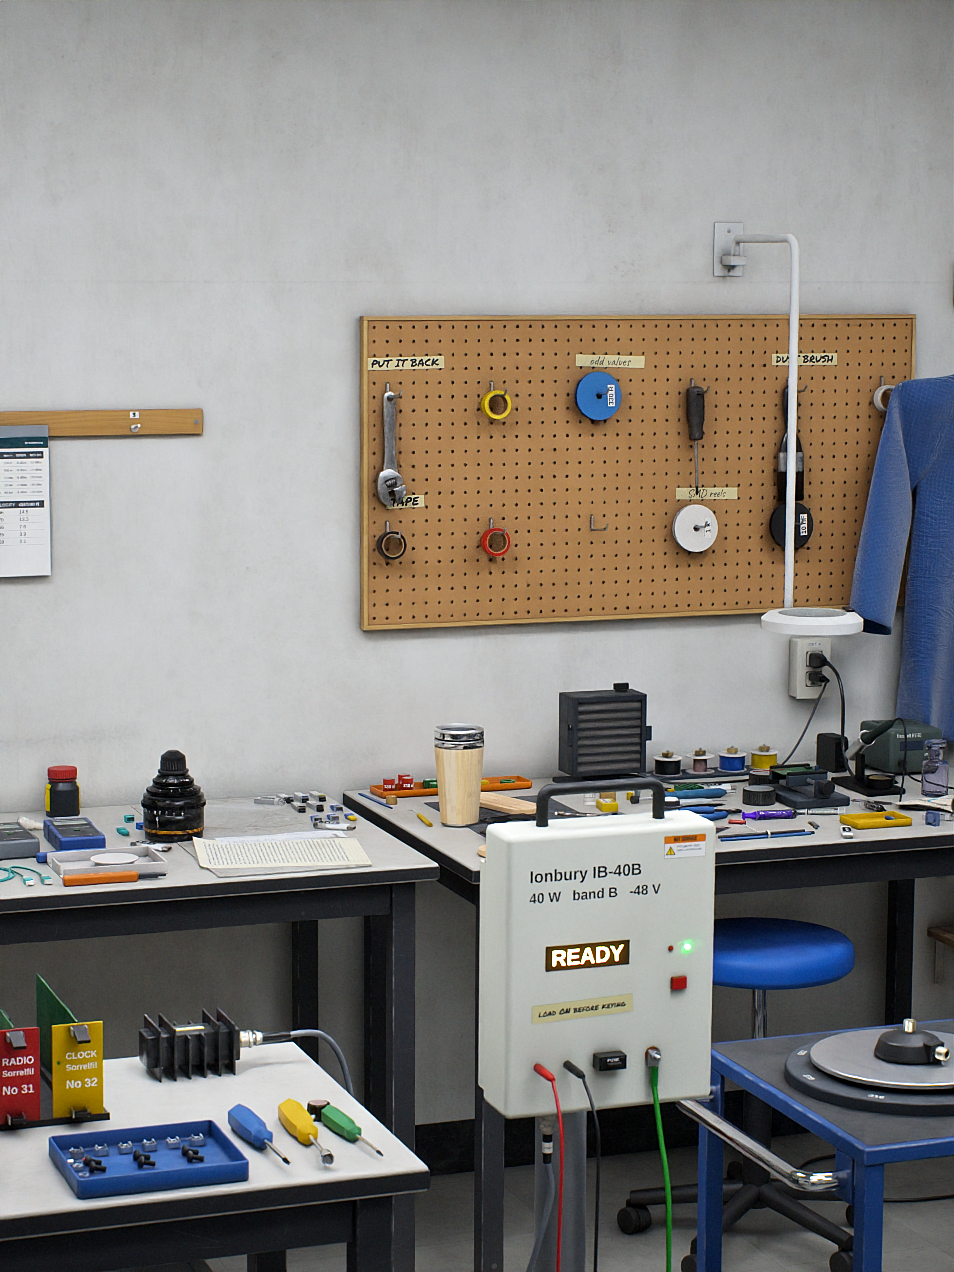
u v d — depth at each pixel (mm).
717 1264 3577
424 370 5108
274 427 5044
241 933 5146
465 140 5100
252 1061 3299
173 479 4992
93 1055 3059
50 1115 3069
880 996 5634
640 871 3076
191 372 4978
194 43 4905
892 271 5435
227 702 5080
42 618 4942
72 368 4904
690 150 5256
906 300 5453
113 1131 2968
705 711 5416
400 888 4575
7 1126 3034
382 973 5176
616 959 3081
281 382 5038
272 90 4964
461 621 5195
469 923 5301
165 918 4453
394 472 5088
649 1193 5008
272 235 4998
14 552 4893
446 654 5215
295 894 4524
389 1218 2947
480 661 5241
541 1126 3119
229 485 5029
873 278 5422
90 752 5003
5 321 4853
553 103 5149
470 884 4661
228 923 4491
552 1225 3235
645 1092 3117
